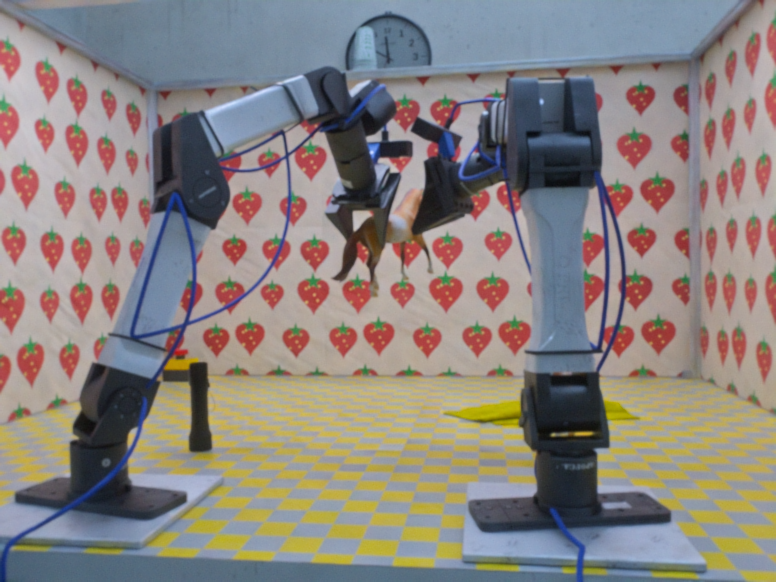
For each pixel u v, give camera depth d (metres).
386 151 1.097
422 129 1.035
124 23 2.476
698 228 1.620
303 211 1.770
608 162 1.663
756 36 1.275
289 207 0.939
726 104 1.436
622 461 0.941
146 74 2.471
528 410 0.707
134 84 1.737
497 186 1.701
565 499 0.682
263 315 1.792
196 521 0.739
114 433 0.754
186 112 1.806
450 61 2.331
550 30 2.286
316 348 1.775
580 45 2.275
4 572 0.642
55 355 1.402
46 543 0.678
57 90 1.421
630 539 0.646
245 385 1.649
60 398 1.417
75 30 2.425
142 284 0.794
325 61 2.386
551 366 0.704
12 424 1.250
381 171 1.061
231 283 1.802
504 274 1.704
